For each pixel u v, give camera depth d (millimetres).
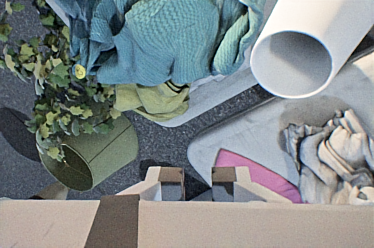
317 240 113
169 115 823
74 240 123
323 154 642
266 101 756
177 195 173
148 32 592
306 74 408
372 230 115
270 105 730
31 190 2899
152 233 122
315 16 355
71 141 1807
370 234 114
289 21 357
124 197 142
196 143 876
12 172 2884
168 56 628
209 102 790
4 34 1343
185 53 624
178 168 183
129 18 592
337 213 123
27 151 2592
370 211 123
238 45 609
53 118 1214
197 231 121
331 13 359
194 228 122
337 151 630
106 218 121
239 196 164
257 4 591
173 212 131
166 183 172
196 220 126
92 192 2475
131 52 638
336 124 658
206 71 645
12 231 130
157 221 127
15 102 2324
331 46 344
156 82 668
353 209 125
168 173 179
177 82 642
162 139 1864
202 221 125
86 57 674
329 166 673
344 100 653
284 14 370
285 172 797
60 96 2072
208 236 118
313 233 116
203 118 1661
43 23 1246
